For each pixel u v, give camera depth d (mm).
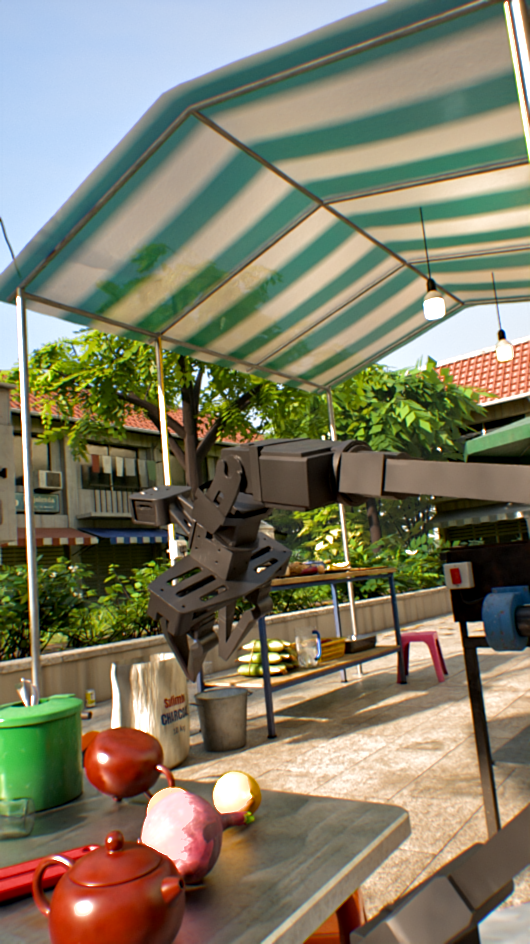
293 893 535
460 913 357
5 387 2570
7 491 2499
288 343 4361
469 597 1835
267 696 3241
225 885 561
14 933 513
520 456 8295
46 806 804
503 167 2622
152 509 582
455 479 377
